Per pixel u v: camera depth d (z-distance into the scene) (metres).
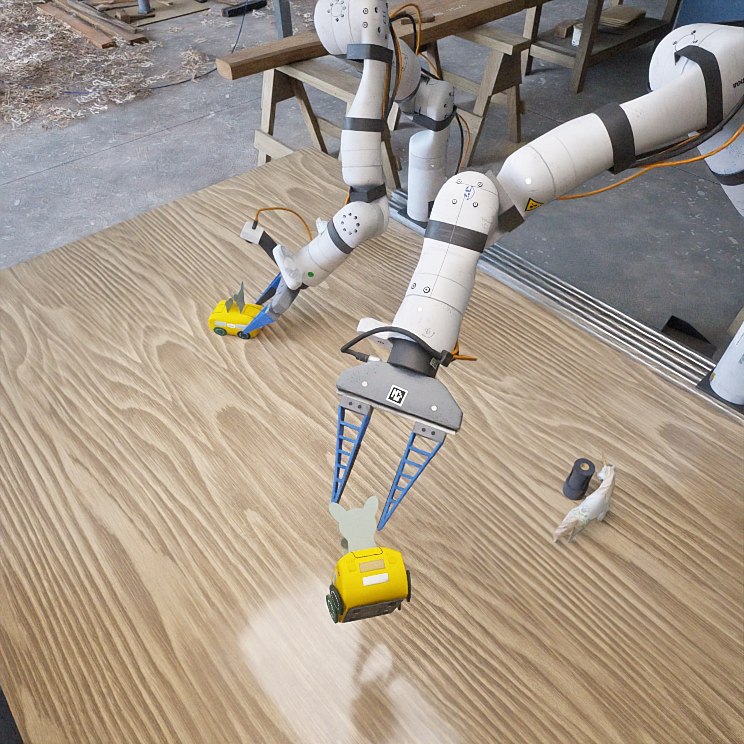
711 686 0.785
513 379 1.171
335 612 0.595
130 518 0.978
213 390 1.169
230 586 0.894
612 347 1.222
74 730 0.767
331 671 0.809
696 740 0.743
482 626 0.845
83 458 1.063
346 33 0.912
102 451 1.073
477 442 1.068
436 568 0.906
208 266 1.452
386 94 0.994
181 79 4.262
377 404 0.639
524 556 0.916
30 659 0.828
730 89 0.618
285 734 0.758
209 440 1.085
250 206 1.638
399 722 0.764
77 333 1.294
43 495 1.012
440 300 0.622
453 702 0.779
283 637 0.841
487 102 3.120
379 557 0.557
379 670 0.808
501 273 1.365
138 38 4.823
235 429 1.101
